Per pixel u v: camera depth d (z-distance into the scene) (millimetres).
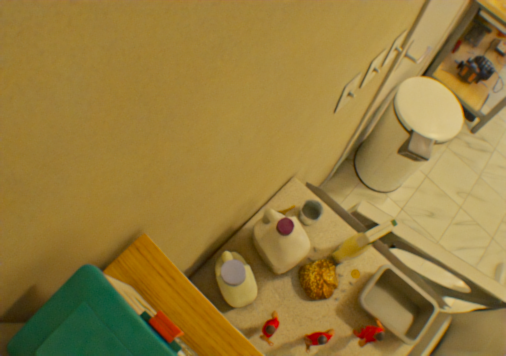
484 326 1073
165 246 603
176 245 650
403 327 899
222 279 760
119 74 238
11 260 278
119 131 286
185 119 357
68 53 190
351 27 534
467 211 1980
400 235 1173
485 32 2311
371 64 818
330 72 623
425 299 881
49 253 323
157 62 261
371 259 977
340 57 604
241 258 873
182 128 366
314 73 560
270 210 811
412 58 1115
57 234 313
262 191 897
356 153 2094
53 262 341
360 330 902
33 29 159
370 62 813
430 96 1451
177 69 287
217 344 404
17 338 277
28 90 184
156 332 295
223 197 665
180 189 478
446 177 2064
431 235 1924
